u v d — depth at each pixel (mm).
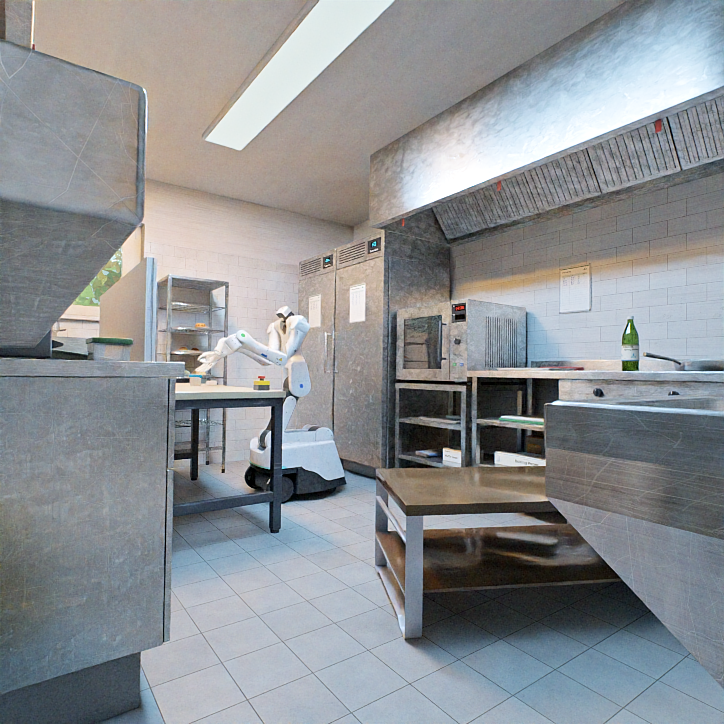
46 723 1130
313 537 2545
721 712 1261
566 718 1231
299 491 3207
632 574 446
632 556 441
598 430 455
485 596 1899
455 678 1386
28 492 1103
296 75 2642
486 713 1245
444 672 1413
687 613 415
